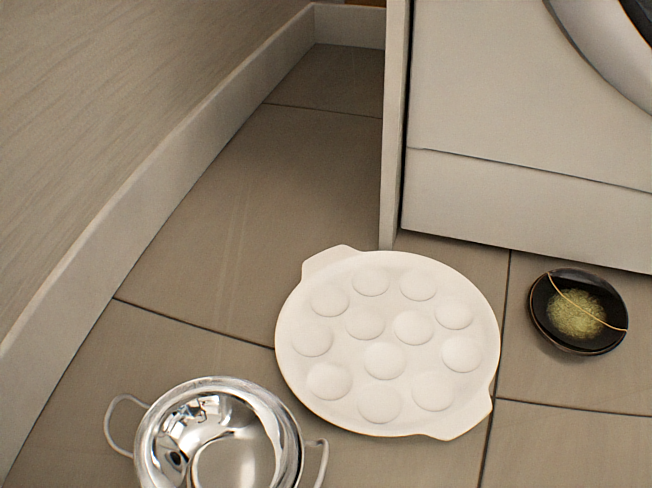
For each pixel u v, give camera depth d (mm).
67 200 446
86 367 457
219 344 494
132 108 526
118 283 537
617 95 416
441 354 472
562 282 542
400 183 562
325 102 854
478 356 473
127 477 373
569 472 389
